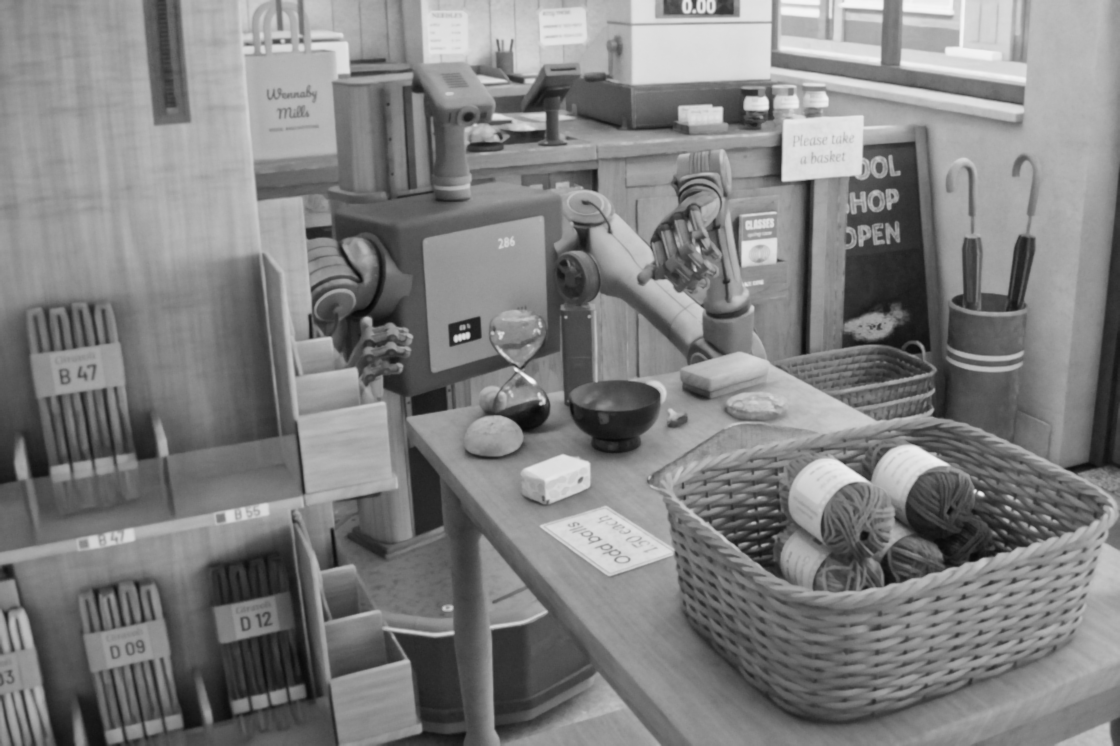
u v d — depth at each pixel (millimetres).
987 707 994
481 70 4521
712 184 1803
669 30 2981
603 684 2330
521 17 4645
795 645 945
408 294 1931
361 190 2069
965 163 3042
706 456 1498
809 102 3082
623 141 2807
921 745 956
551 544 1266
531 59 4714
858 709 967
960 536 1148
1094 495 1097
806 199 3125
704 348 1980
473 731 1721
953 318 3242
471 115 1947
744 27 3083
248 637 974
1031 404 3410
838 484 1073
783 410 1635
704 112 2933
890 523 1072
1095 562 1059
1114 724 1195
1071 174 3141
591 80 2985
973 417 3268
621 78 3017
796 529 1149
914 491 1115
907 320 3642
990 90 3540
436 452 1498
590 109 3185
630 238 2180
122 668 929
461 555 1630
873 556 1133
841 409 1661
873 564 1096
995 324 3174
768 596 948
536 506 1354
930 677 987
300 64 2511
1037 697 1014
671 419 1593
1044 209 3249
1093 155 3091
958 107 3443
